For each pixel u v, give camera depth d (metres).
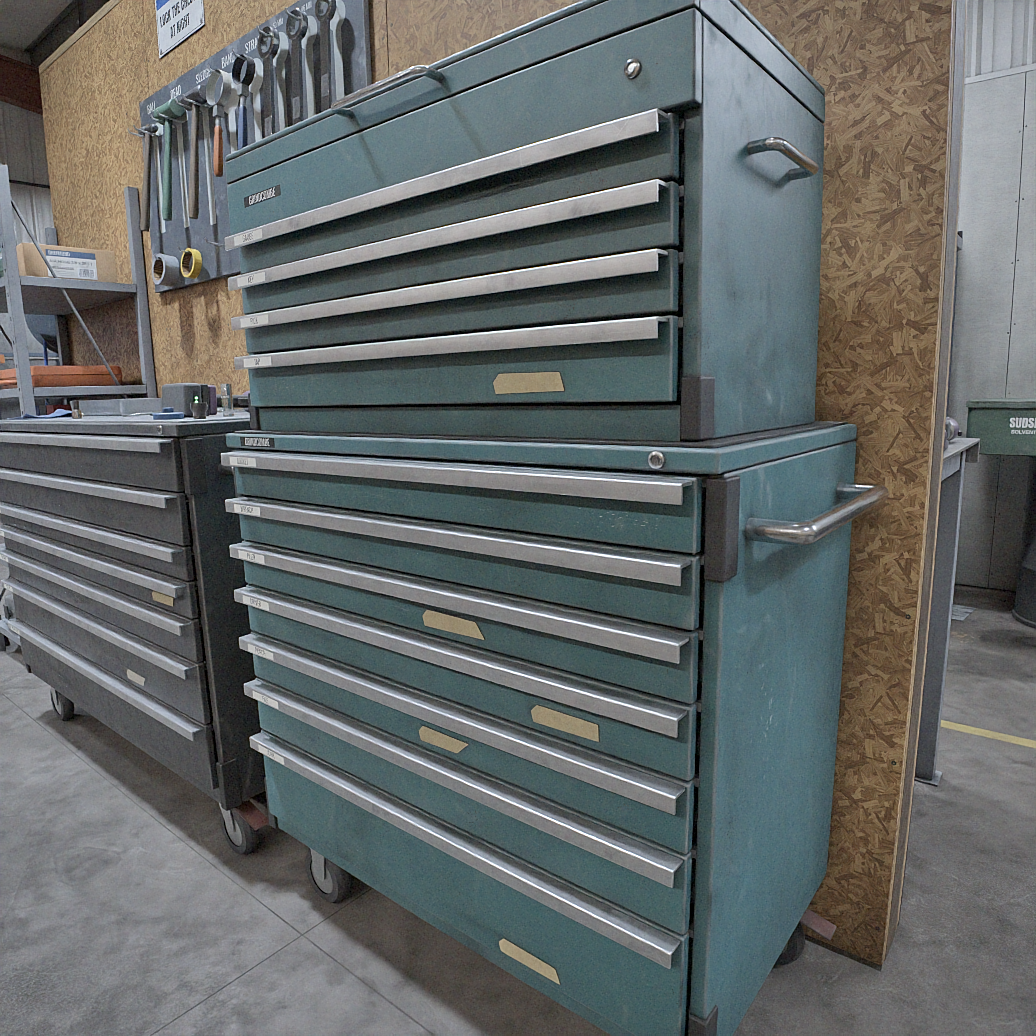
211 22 2.090
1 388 2.599
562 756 0.884
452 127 0.898
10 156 7.021
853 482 1.143
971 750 2.005
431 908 1.147
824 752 1.167
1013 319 3.312
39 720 2.348
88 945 1.354
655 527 0.781
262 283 1.163
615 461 0.800
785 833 1.040
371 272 1.033
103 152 2.653
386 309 1.025
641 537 0.794
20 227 7.161
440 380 0.979
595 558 0.805
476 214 0.895
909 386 1.088
